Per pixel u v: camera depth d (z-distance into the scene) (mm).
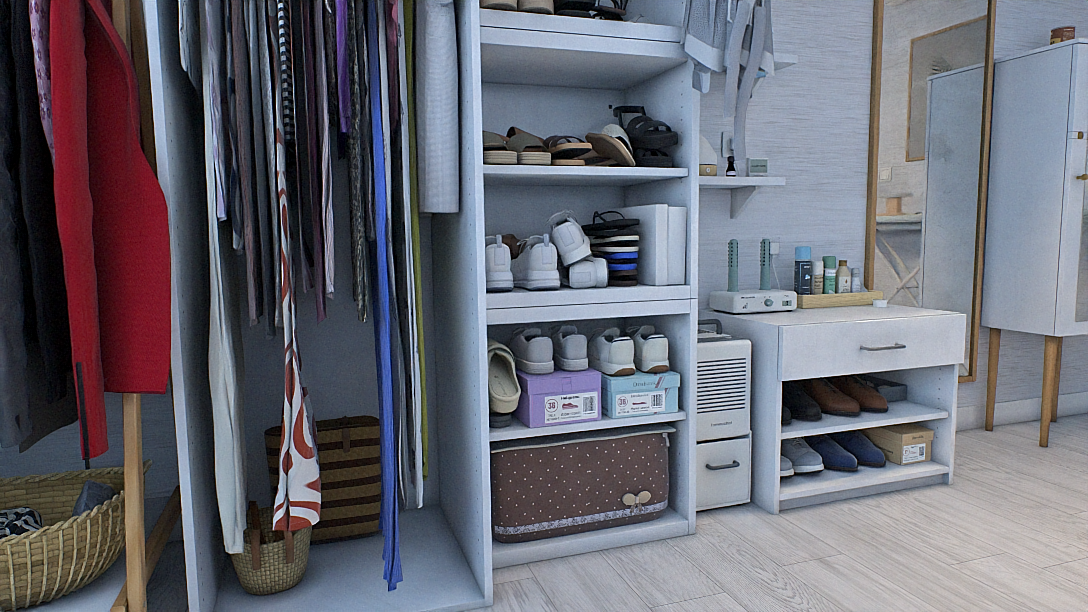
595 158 2038
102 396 1162
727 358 1939
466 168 1464
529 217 2014
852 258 2489
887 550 1727
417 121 1552
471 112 1396
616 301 1696
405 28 1512
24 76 1096
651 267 1762
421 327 1546
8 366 1028
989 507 1981
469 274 1485
